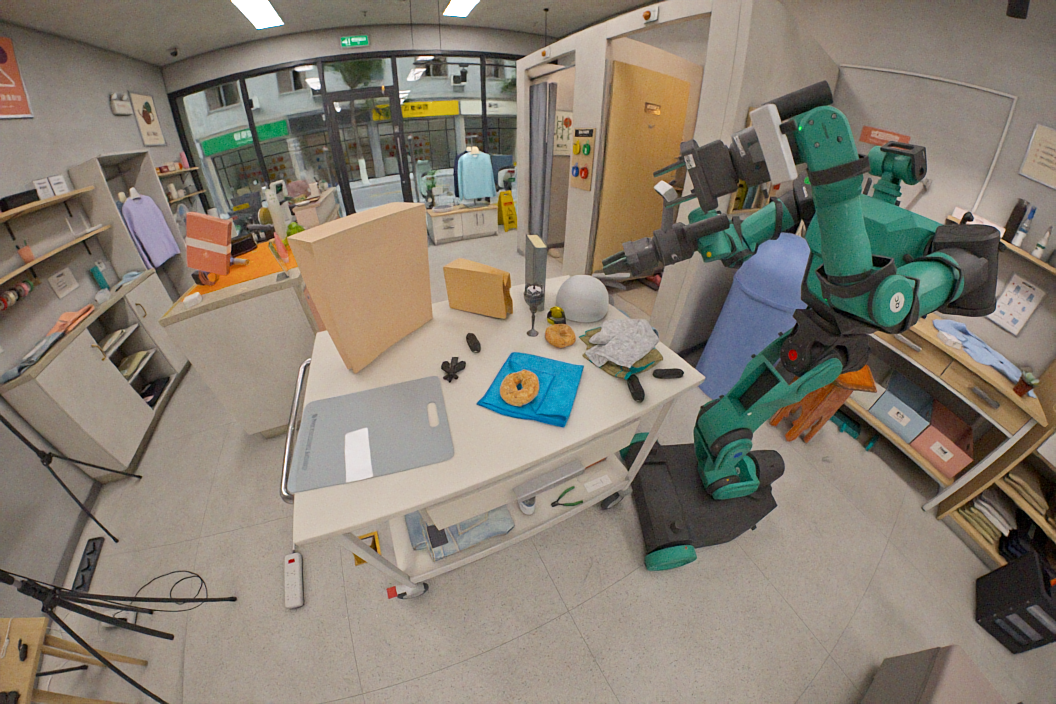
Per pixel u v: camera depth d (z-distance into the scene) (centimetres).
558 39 337.3
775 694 53.7
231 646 64.8
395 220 64.9
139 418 125.2
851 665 51.1
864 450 126.3
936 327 89.6
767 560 93.3
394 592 83.1
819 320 56.2
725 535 92.0
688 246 57.5
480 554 87.0
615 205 223.0
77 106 80.8
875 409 120.4
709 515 99.4
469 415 63.5
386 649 76.4
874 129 105.6
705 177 38.6
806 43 88.6
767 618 75.5
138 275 146.8
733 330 146.5
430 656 76.1
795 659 60.8
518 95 260.4
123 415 112.6
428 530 90.2
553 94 238.6
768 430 148.2
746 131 31.6
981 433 78.7
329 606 85.4
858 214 26.4
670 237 58.4
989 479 56.3
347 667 69.5
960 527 67.6
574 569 101.5
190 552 88.6
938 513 81.1
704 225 52.9
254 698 53.2
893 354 133.3
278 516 111.5
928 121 74.7
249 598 80.9
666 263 61.9
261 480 125.0
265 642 69.7
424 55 298.0
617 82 163.2
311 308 127.4
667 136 200.7
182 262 210.1
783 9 73.9
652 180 221.1
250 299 104.1
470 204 419.2
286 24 193.9
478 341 83.4
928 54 56.5
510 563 104.1
